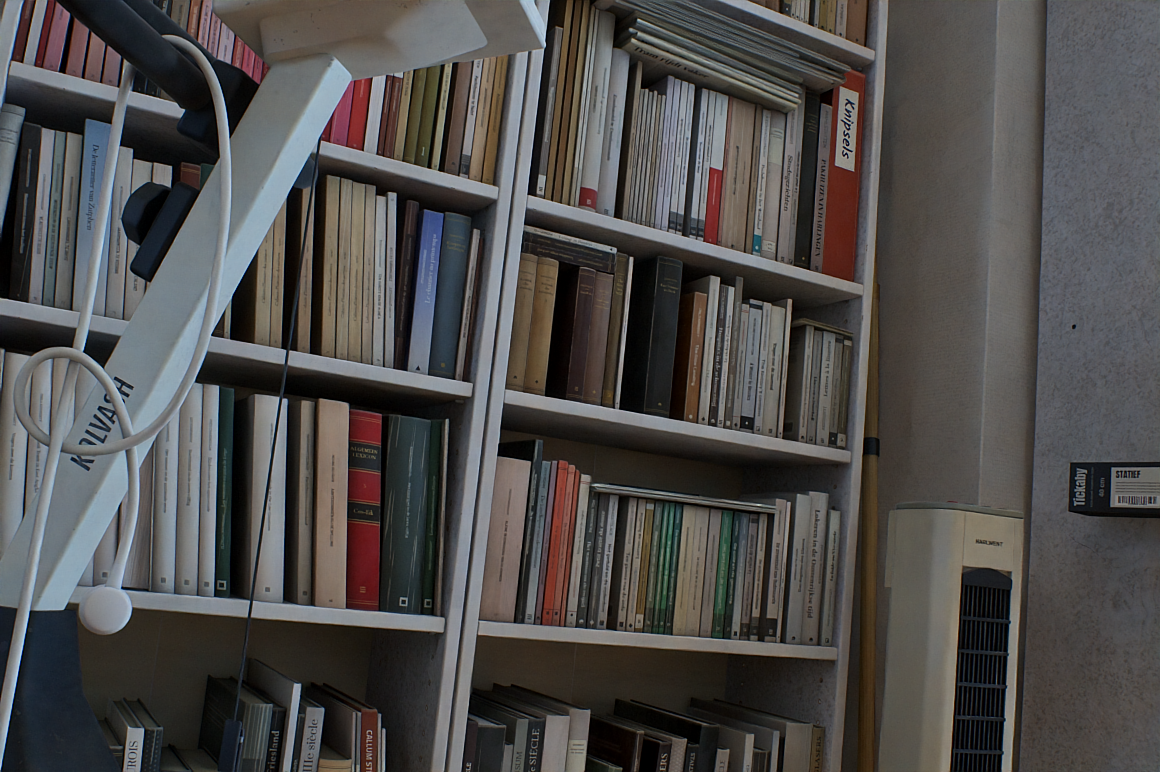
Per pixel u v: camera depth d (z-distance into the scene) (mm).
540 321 1465
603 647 1753
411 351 1385
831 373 1680
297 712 1278
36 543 787
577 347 1484
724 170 1624
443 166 1433
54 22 1223
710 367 1579
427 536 1379
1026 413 1855
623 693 1762
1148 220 1697
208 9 1303
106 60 1245
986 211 1873
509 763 1386
